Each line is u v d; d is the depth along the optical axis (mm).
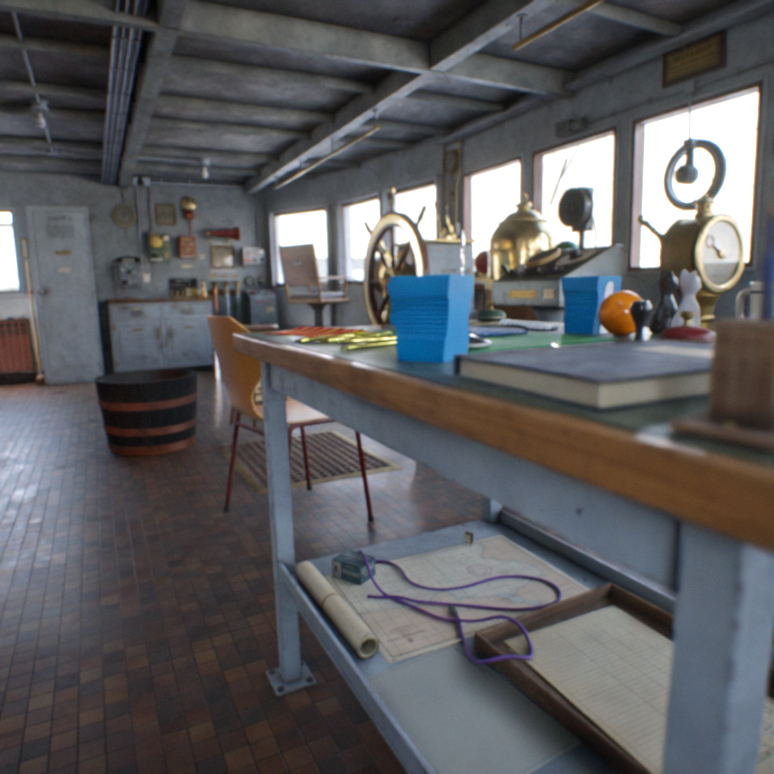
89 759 1178
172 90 3998
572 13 2408
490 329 1110
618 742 810
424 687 956
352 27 3111
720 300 3103
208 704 1341
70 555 2136
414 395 574
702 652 363
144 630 1647
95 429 4175
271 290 7737
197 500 2692
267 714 1306
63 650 1554
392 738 833
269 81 3891
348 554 1352
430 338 706
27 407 5078
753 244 2907
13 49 3214
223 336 2173
